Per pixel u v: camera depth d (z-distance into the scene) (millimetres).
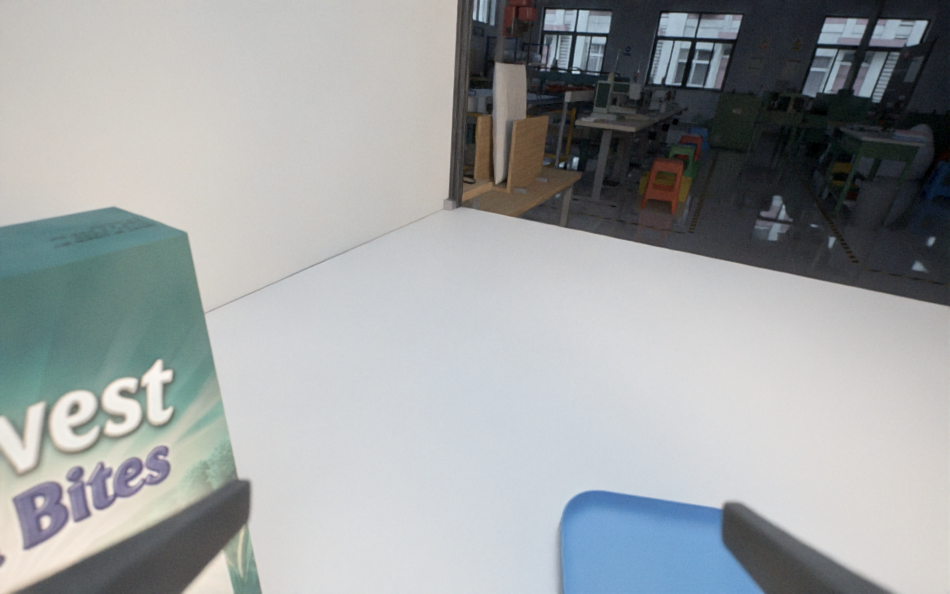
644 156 6888
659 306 858
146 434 203
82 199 541
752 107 8829
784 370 695
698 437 551
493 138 2293
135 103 565
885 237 4387
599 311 823
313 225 883
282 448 490
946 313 922
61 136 509
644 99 5609
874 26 8409
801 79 11499
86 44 508
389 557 392
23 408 162
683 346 736
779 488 490
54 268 158
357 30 858
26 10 459
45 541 179
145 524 214
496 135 2270
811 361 723
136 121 571
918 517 469
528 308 814
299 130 797
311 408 548
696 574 396
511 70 2234
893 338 811
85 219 197
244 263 765
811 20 11028
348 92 877
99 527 196
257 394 563
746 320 833
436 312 777
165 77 587
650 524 436
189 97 620
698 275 1008
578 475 486
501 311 797
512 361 665
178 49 593
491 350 686
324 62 808
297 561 384
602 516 440
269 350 646
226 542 85
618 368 668
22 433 163
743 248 3792
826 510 469
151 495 213
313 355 643
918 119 7875
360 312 759
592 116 4744
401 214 1139
